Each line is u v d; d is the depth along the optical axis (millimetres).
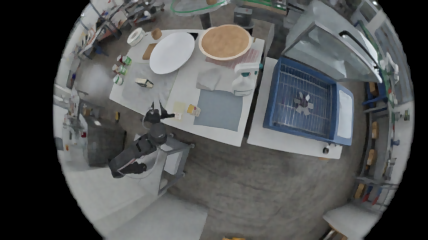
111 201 355
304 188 1279
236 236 1146
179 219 822
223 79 691
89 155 566
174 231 606
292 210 1219
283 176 1321
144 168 646
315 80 808
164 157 693
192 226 784
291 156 1362
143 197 733
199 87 671
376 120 1233
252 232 1161
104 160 858
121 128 1411
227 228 1182
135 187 776
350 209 832
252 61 706
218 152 1378
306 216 1176
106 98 1501
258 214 1228
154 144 391
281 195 1275
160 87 686
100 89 1543
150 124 1426
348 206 976
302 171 1324
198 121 652
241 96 673
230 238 1136
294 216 1194
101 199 267
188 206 1134
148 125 1424
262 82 857
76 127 399
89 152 576
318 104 820
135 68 718
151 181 659
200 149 1382
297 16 655
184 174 1246
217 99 671
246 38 645
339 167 1303
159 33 726
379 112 1187
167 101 673
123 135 1320
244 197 1281
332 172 1297
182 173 1246
